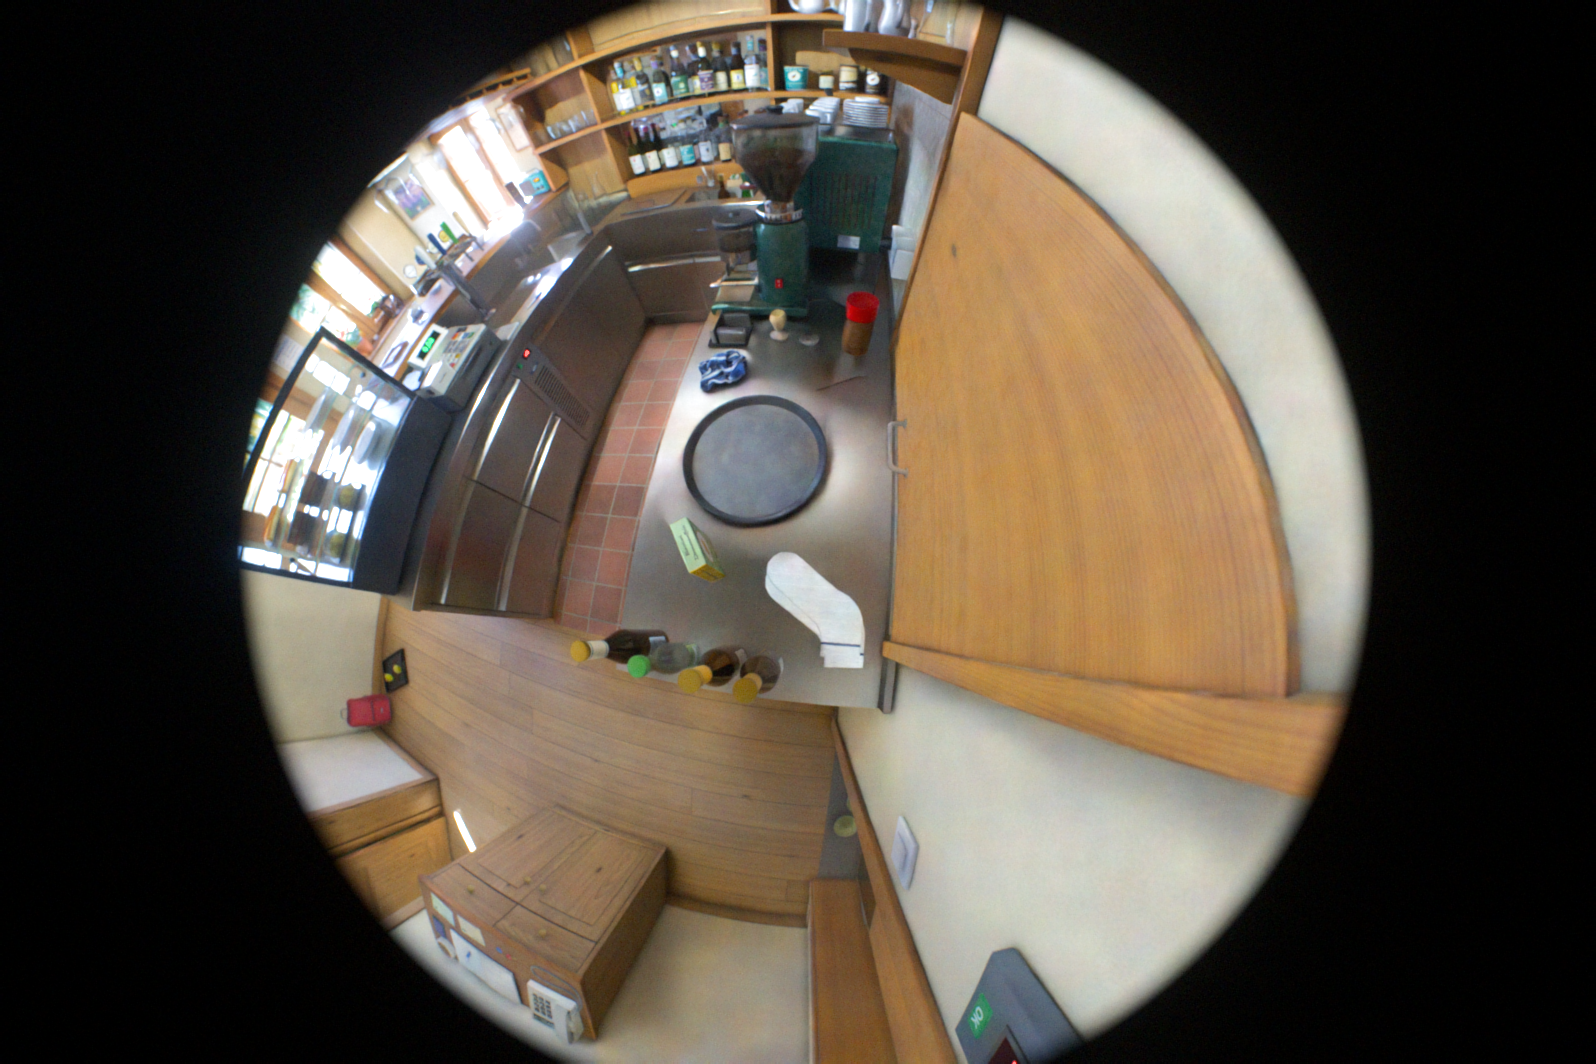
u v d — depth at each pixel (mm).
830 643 639
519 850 784
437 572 758
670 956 737
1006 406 254
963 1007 111
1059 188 121
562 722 1374
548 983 319
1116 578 130
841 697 619
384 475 554
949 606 359
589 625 1508
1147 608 107
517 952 347
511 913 476
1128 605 120
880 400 785
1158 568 103
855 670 632
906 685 534
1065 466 178
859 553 690
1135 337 105
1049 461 196
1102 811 112
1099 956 58
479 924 359
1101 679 129
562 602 1533
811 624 651
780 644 645
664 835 1244
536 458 1236
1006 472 257
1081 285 136
